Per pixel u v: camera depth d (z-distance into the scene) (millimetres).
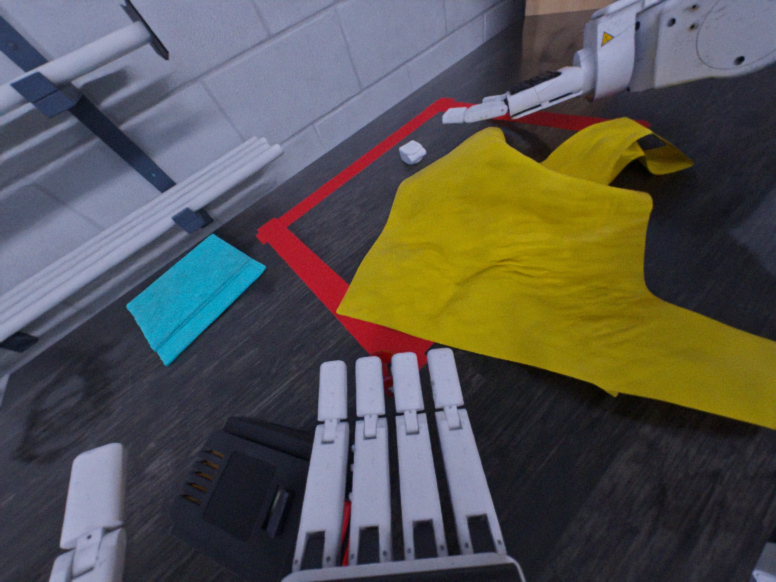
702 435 175
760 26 222
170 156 638
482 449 204
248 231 483
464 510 98
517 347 230
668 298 228
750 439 168
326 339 302
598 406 199
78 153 546
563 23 631
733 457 166
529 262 283
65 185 557
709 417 179
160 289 441
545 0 809
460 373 240
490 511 97
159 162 631
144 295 442
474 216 317
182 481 254
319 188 501
